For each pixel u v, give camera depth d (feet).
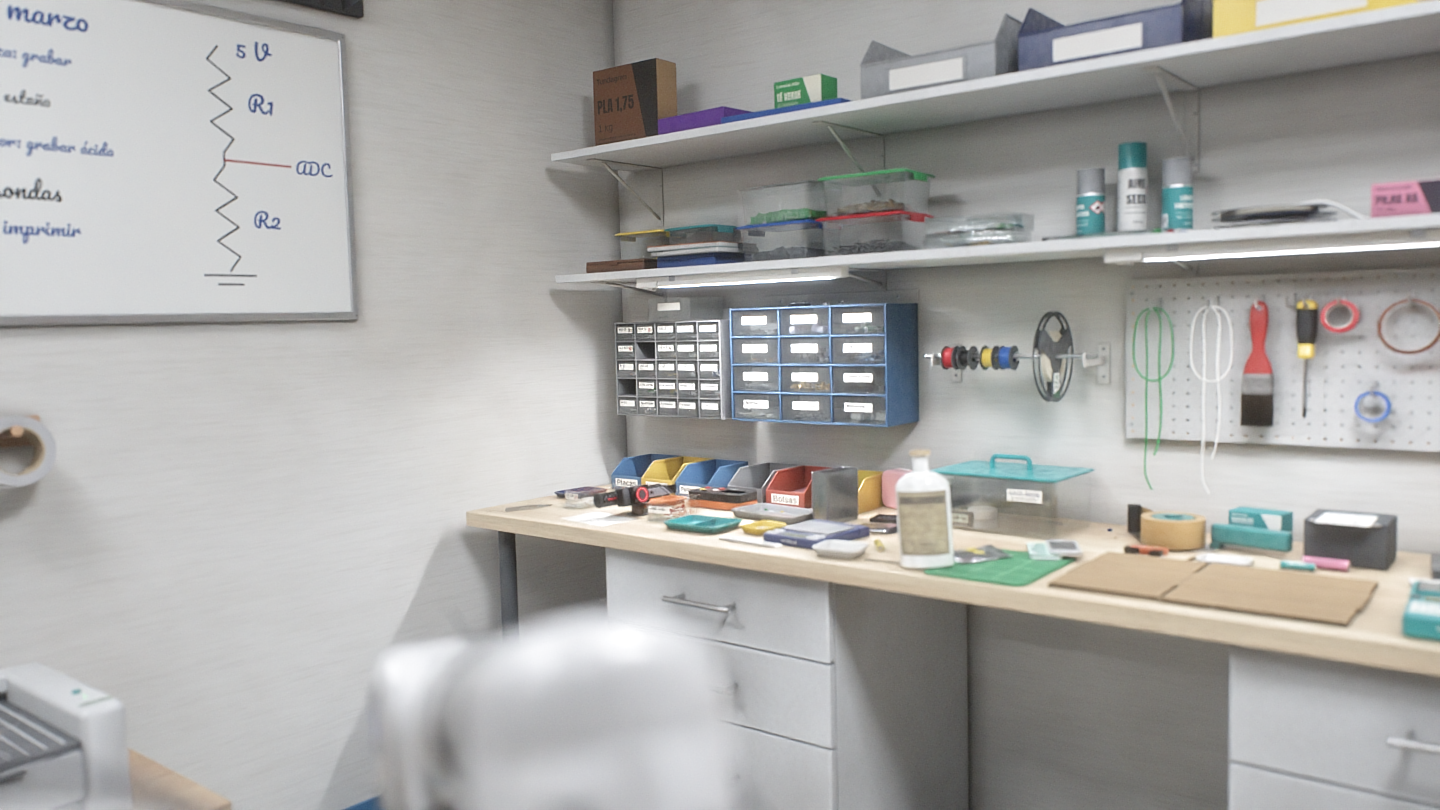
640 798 1.083
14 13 5.930
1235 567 5.701
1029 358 7.029
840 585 6.404
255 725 7.149
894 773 6.972
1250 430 6.466
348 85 7.557
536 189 8.924
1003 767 7.722
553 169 9.064
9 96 5.922
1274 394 6.369
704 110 8.126
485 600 8.622
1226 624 4.841
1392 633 4.564
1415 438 5.942
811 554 6.403
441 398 8.240
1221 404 6.558
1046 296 7.268
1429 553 6.002
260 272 7.064
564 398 9.230
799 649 6.476
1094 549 6.335
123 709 5.030
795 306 8.143
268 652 7.206
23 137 5.980
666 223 9.344
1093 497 7.168
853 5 8.031
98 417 6.345
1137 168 6.565
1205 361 6.597
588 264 8.771
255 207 7.026
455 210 8.295
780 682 6.585
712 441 9.200
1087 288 7.090
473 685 1.168
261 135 7.045
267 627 7.196
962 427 7.728
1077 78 6.203
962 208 7.603
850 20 8.056
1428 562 5.800
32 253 6.029
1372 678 4.587
